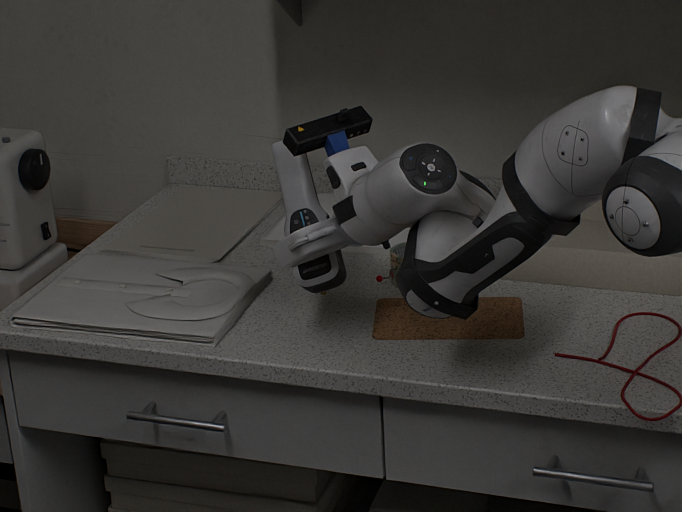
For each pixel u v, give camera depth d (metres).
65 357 2.000
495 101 2.281
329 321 1.959
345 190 1.778
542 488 1.813
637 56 2.173
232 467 2.186
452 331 1.903
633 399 1.709
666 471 1.742
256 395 1.911
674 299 1.969
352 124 1.835
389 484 2.257
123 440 2.023
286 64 2.382
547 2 2.189
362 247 2.180
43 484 2.167
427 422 1.834
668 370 1.774
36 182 2.315
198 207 2.389
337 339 1.905
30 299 2.034
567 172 1.495
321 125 1.821
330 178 1.806
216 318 1.940
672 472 1.740
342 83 2.361
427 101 2.321
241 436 1.947
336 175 1.791
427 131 2.342
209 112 2.469
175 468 2.228
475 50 2.259
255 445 1.945
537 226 1.548
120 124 2.541
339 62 2.348
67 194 2.641
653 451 1.738
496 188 2.323
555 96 2.243
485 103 2.288
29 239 2.360
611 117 1.442
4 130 2.378
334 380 1.822
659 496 1.759
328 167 1.802
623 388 1.727
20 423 2.078
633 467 1.756
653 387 1.734
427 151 1.679
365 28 2.308
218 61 2.424
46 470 2.172
